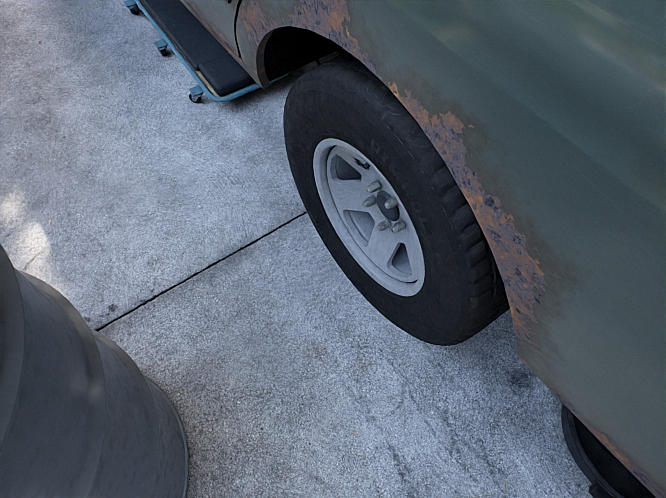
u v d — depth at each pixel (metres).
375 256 1.240
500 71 0.516
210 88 1.790
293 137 1.159
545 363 0.753
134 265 1.480
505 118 0.539
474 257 0.816
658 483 0.674
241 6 0.983
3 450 0.510
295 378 1.306
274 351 1.345
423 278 0.999
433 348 1.355
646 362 0.549
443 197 0.788
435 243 0.850
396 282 1.178
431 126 0.656
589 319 0.592
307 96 0.984
